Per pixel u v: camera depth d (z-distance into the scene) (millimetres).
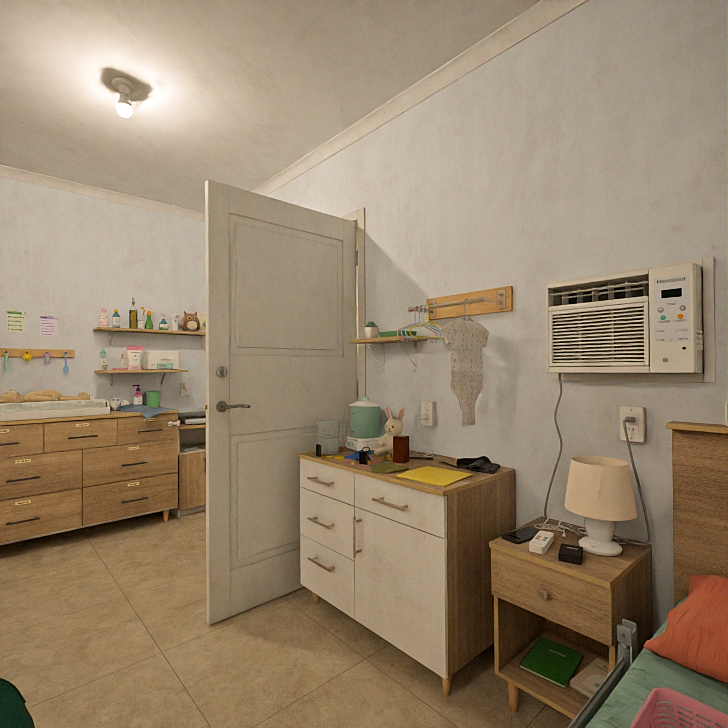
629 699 869
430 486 1550
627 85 1511
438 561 1511
